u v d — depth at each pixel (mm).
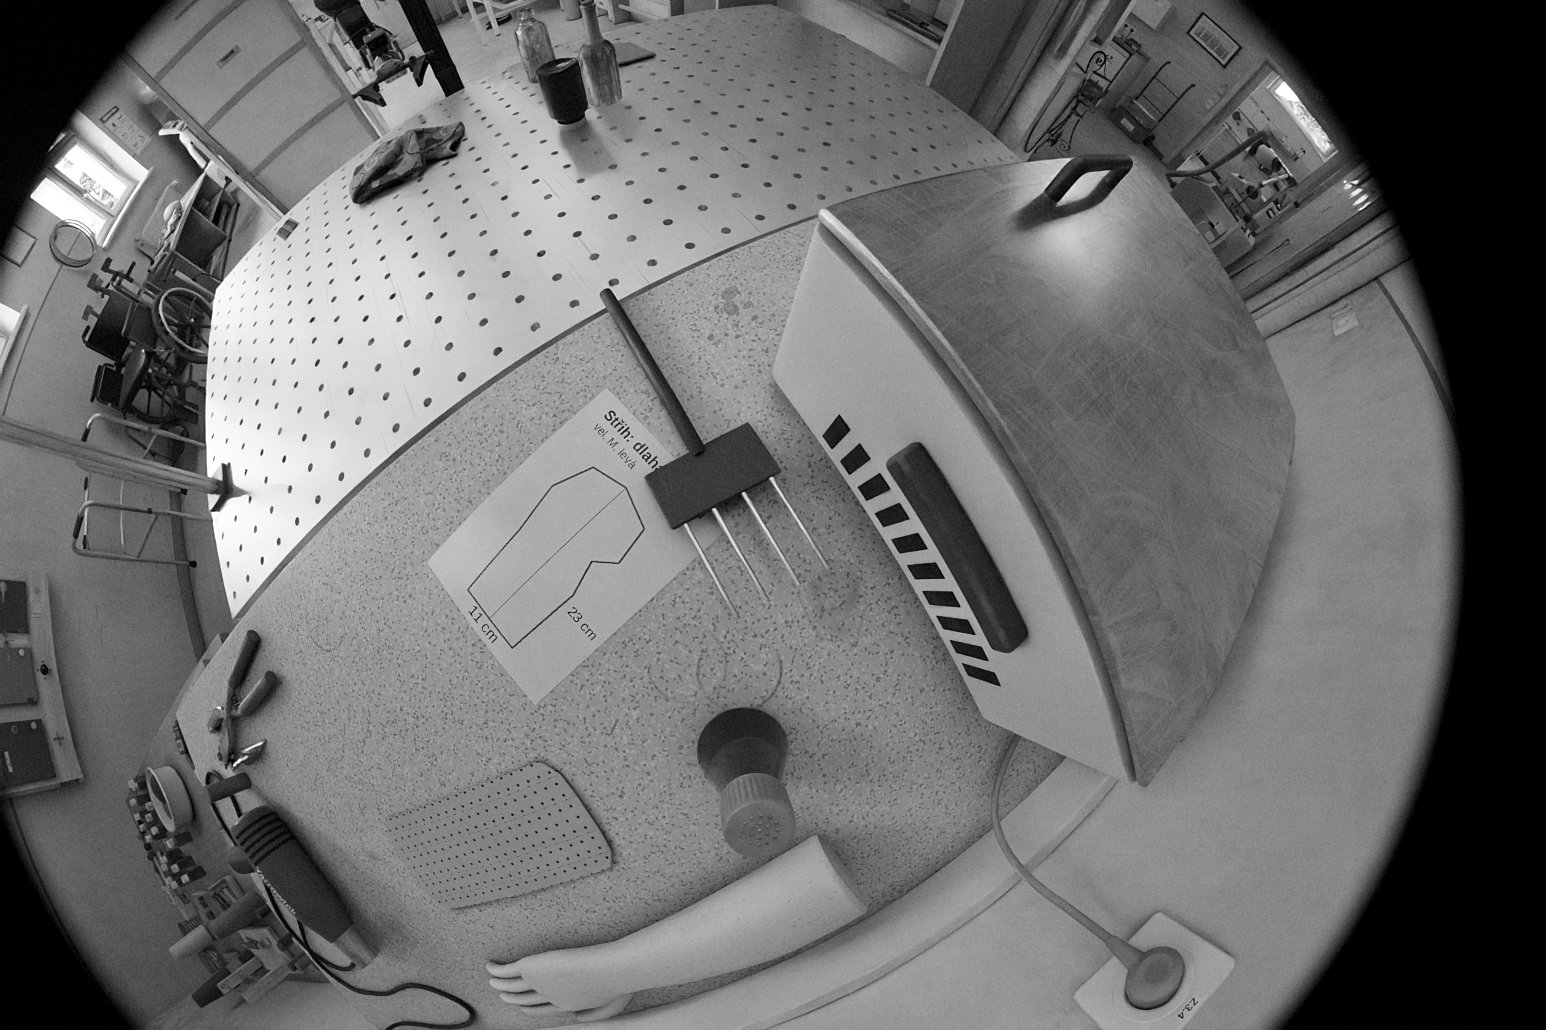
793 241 341
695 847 282
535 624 302
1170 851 131
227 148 558
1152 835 156
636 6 1496
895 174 450
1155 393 141
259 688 275
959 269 146
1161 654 126
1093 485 135
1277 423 143
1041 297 145
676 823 285
